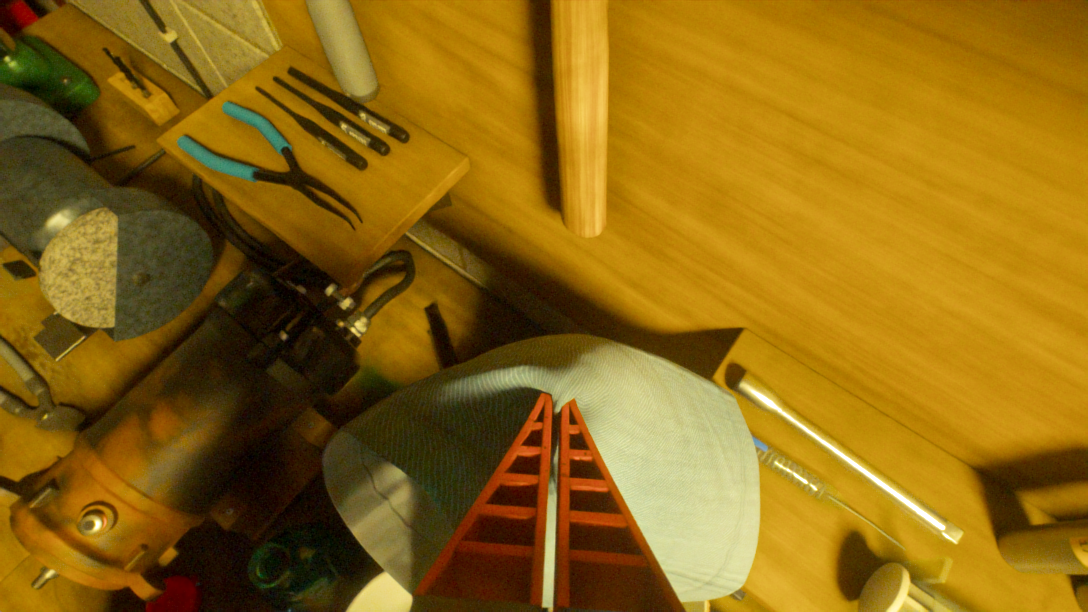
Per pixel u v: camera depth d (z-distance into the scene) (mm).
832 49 216
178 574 601
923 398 334
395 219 438
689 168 313
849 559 329
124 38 981
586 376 191
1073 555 286
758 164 281
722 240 342
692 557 307
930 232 249
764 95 250
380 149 458
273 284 536
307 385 551
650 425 249
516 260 567
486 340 717
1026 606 318
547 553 330
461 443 181
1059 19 169
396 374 698
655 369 285
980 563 328
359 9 405
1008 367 277
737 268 353
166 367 519
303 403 563
